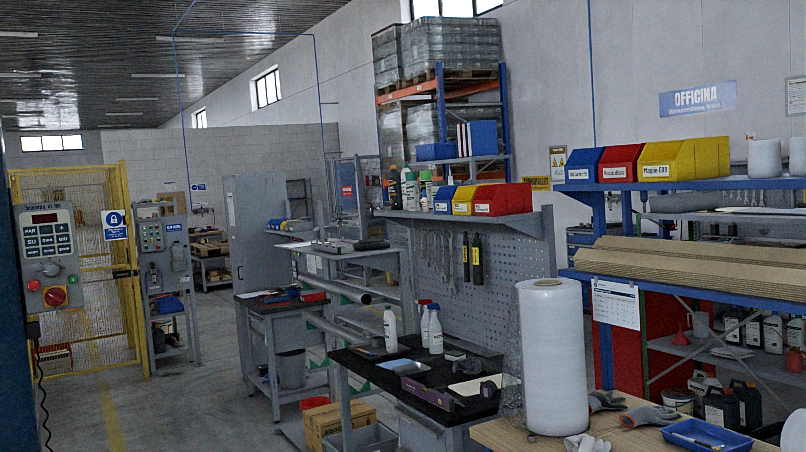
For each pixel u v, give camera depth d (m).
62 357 6.928
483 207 2.747
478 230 3.214
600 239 2.517
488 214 2.725
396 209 3.630
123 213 6.321
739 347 4.033
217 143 13.945
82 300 2.136
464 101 10.262
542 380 2.250
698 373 4.545
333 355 3.564
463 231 3.334
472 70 9.277
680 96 6.958
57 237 2.093
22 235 2.052
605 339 2.639
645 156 2.139
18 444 2.038
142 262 6.534
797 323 3.744
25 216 2.054
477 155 5.957
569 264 7.908
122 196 6.623
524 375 2.310
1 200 1.993
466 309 3.389
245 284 5.759
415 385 2.834
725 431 2.149
